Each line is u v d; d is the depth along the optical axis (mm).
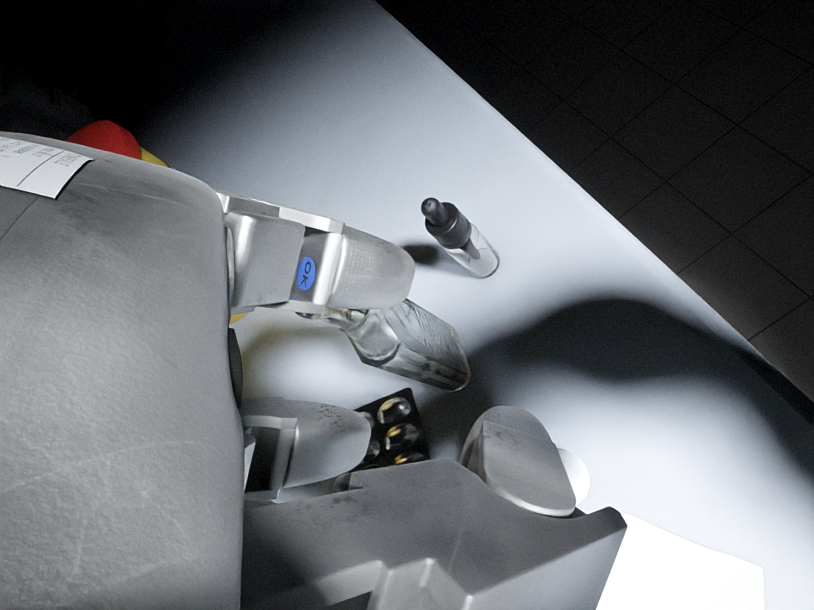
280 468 136
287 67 534
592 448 270
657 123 1210
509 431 88
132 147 330
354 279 130
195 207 55
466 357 324
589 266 301
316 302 128
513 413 104
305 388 385
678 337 265
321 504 52
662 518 244
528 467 75
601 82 1323
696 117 1166
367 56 470
